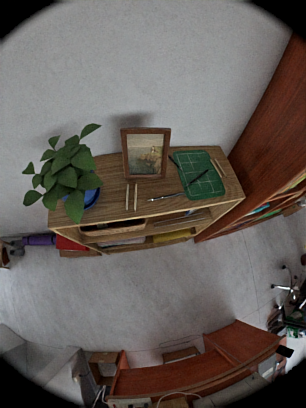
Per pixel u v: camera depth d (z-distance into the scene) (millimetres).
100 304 1155
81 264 1321
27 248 1301
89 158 344
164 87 380
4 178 518
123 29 191
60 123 406
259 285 1265
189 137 610
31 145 435
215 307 1181
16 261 1200
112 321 1082
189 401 266
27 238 1255
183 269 1372
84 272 1287
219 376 376
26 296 1036
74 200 304
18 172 527
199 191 548
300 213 1733
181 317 1138
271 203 857
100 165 580
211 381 356
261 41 193
